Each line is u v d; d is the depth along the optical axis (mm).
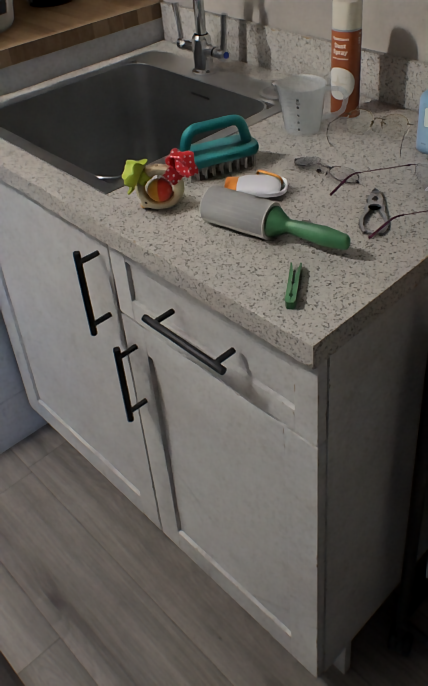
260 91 1403
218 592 1506
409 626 1308
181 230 1006
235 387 1012
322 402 886
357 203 1039
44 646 1433
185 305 1031
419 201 1034
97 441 1599
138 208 1065
